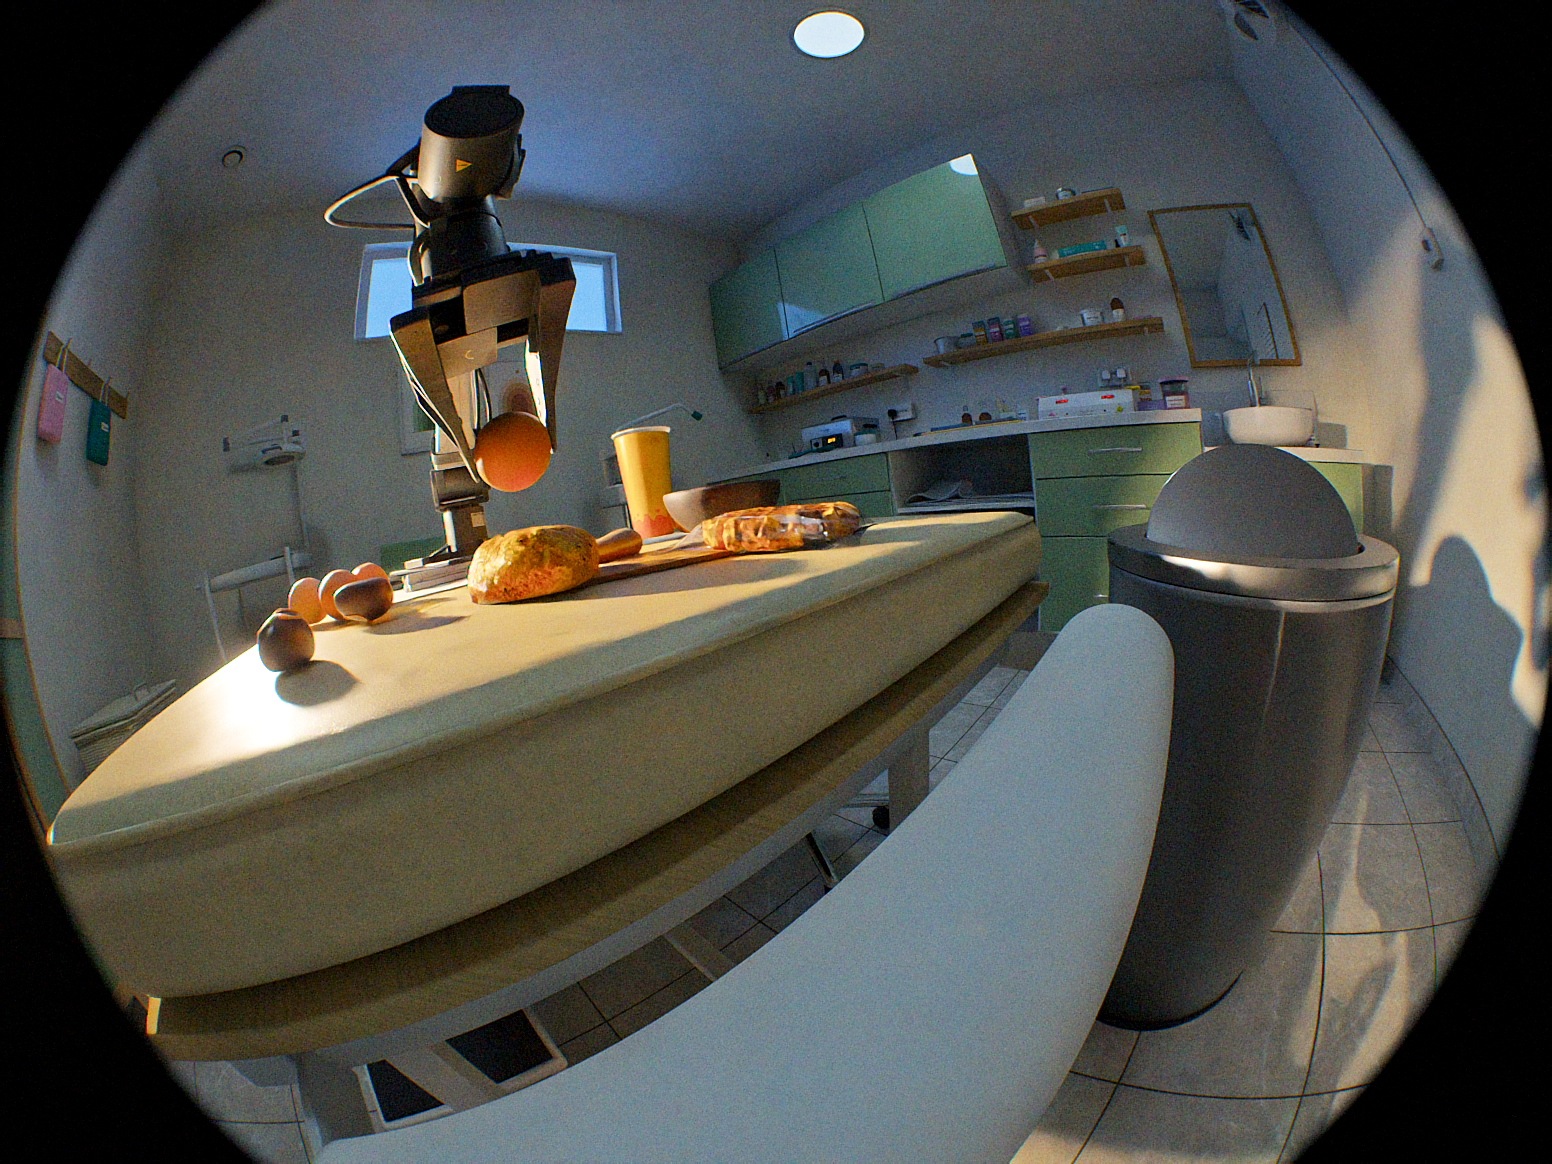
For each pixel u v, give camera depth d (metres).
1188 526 0.406
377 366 1.435
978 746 0.194
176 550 0.820
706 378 2.678
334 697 0.109
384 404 1.490
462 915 0.092
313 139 0.589
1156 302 1.268
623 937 0.144
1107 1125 0.185
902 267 1.742
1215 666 0.282
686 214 2.282
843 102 1.375
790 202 2.285
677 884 0.136
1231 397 1.156
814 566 0.235
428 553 1.134
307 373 1.202
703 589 0.212
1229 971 0.252
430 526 1.701
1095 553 1.351
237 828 0.051
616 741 0.125
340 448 1.375
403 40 0.407
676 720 0.139
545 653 0.139
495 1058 0.277
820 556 0.267
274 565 0.954
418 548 1.113
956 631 0.276
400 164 0.152
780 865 0.870
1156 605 0.344
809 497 2.202
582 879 0.129
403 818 0.083
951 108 1.354
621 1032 0.479
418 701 0.105
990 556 0.309
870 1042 0.065
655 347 2.421
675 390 2.537
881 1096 0.052
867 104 1.384
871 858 0.142
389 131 0.826
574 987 0.561
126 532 0.552
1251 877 0.240
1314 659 0.204
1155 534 0.436
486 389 0.545
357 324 1.364
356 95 0.528
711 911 0.755
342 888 0.067
